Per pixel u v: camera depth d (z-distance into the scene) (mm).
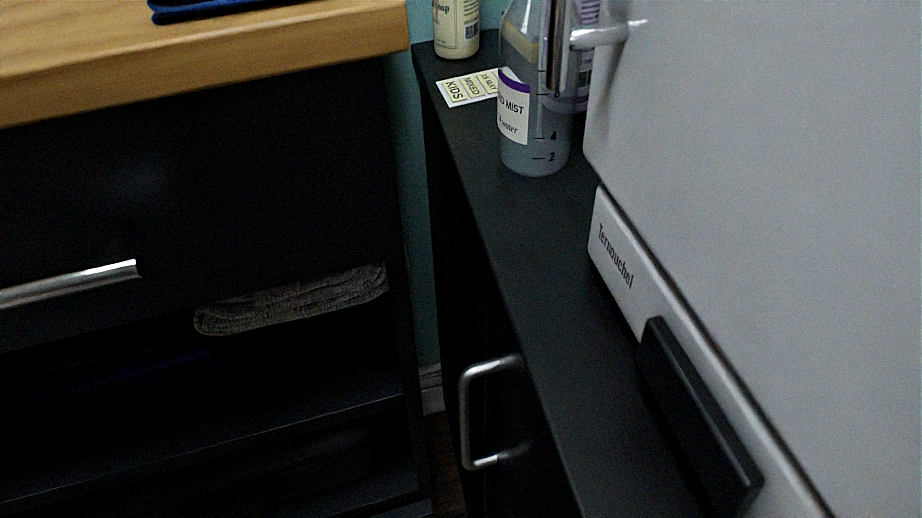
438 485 1008
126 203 292
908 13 115
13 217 279
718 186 192
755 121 168
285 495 575
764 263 174
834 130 140
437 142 580
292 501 595
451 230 571
